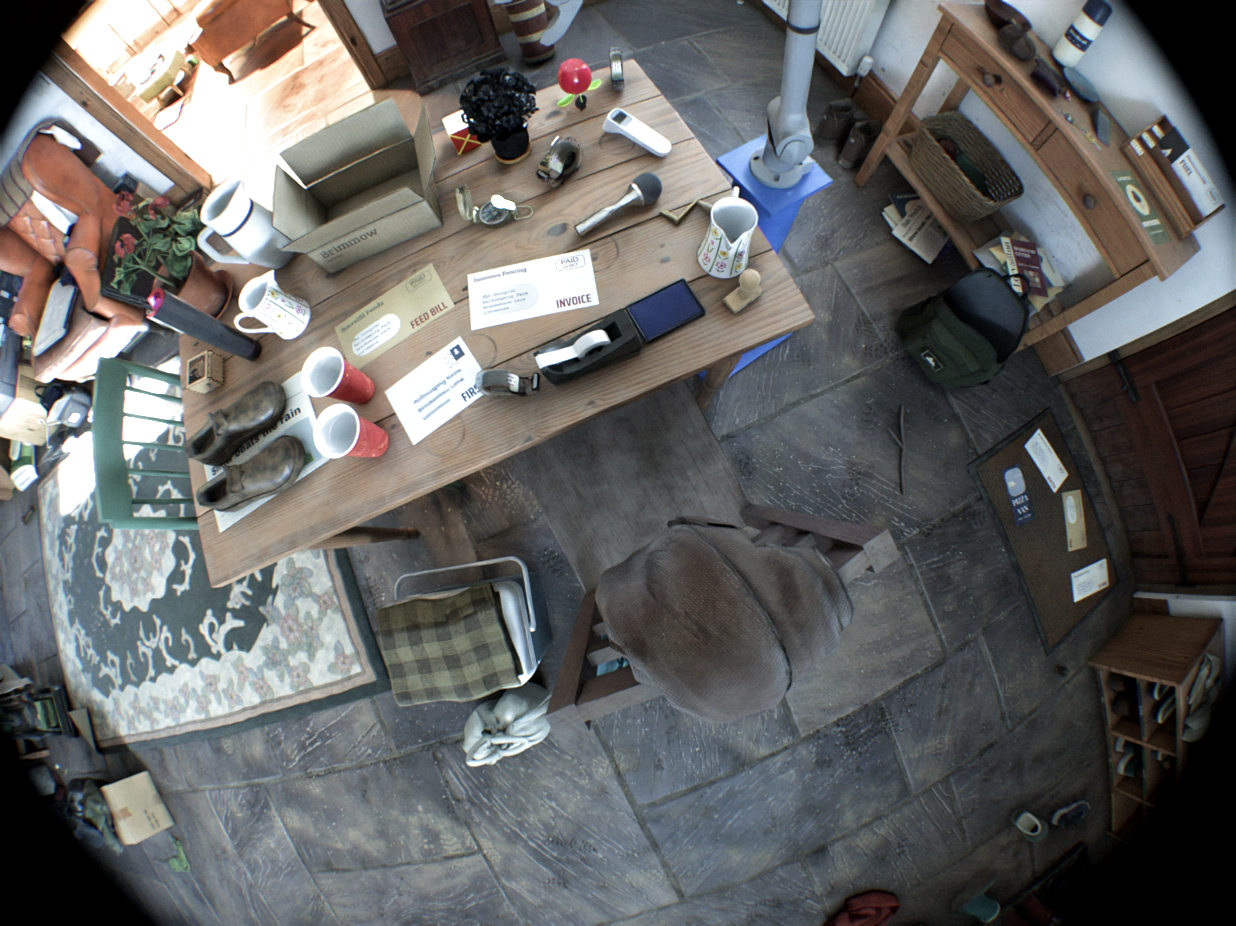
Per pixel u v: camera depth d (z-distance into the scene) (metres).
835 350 1.430
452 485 1.336
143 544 1.490
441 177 0.798
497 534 1.400
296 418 0.710
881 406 1.379
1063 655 1.132
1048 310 1.156
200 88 2.222
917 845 1.053
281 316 0.700
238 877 1.160
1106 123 0.649
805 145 0.654
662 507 0.926
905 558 1.277
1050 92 0.682
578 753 1.238
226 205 0.661
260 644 1.366
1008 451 1.299
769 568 0.405
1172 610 0.923
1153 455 0.981
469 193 0.732
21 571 1.565
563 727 0.406
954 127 1.201
